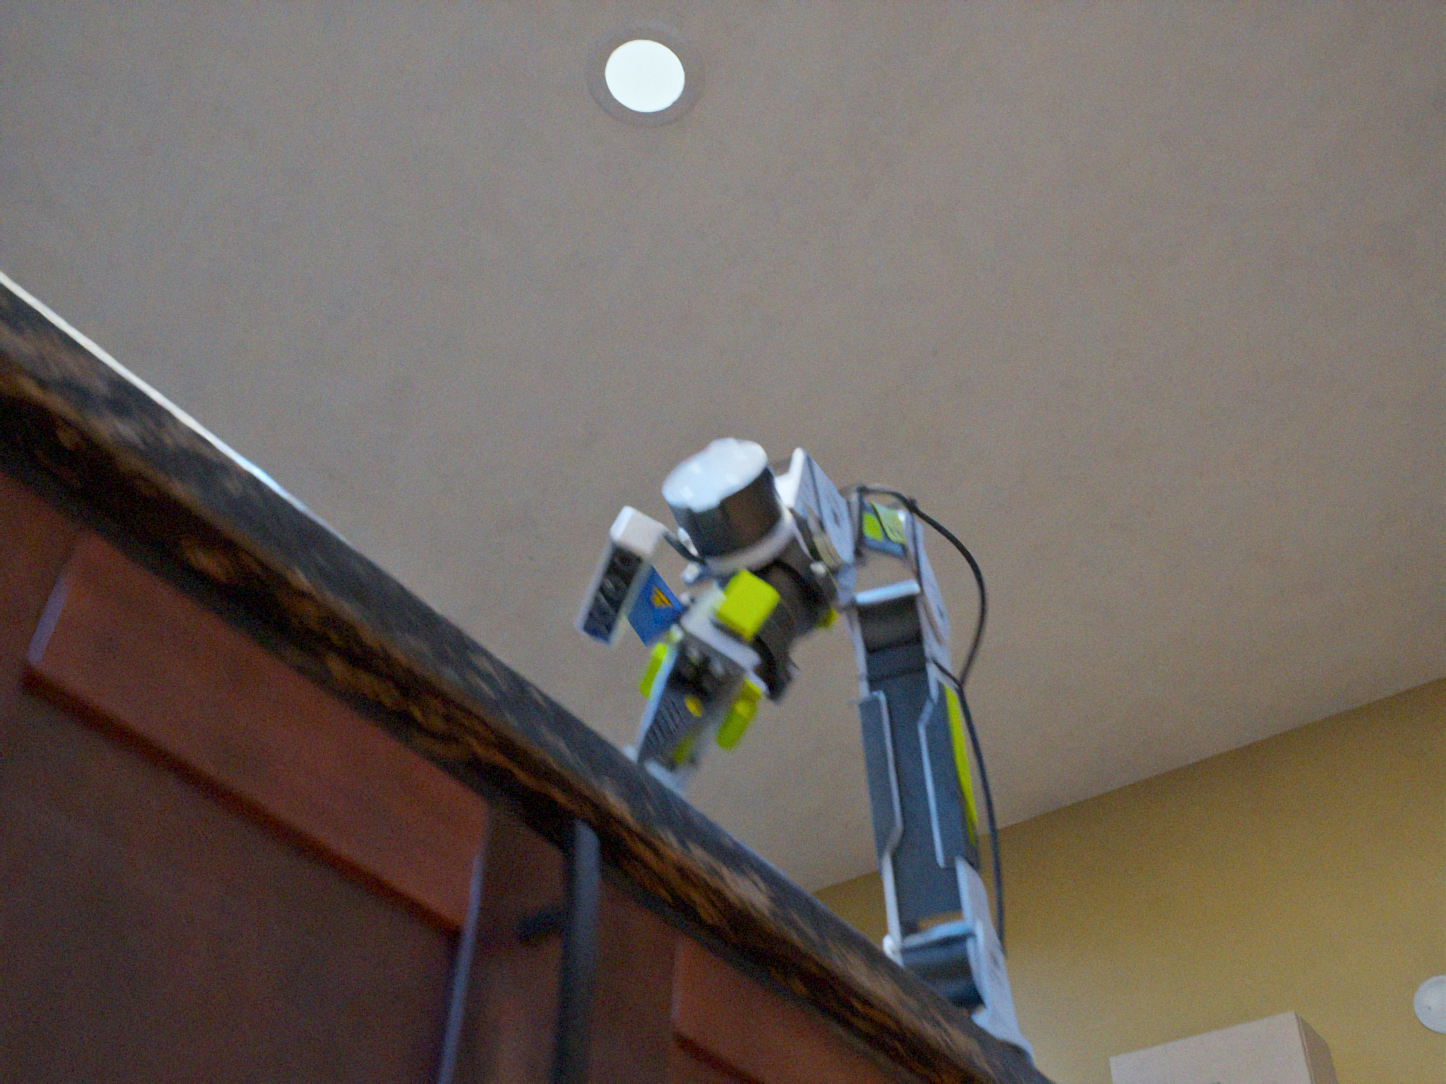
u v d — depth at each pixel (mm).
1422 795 3319
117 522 505
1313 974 3242
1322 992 3209
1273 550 3160
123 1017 441
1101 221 2585
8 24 2382
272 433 3006
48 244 2689
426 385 2902
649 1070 613
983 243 2625
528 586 3316
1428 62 2354
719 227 2618
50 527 477
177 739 485
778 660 855
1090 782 3789
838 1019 751
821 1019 752
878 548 1047
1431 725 3398
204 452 508
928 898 1059
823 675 3511
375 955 529
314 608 534
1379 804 3367
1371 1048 3086
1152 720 3596
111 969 444
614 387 2891
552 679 3553
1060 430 2935
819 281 2695
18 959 422
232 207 2619
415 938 547
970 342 2784
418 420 2968
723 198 2575
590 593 880
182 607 508
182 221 2644
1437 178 2504
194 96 2465
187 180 2582
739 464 868
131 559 499
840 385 2869
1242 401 2867
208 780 494
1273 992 3273
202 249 2686
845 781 3819
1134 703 3551
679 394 2898
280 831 515
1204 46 2347
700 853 657
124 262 2712
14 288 470
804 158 2513
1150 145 2475
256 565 519
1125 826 3728
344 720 549
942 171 2523
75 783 458
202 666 505
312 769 528
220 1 2343
